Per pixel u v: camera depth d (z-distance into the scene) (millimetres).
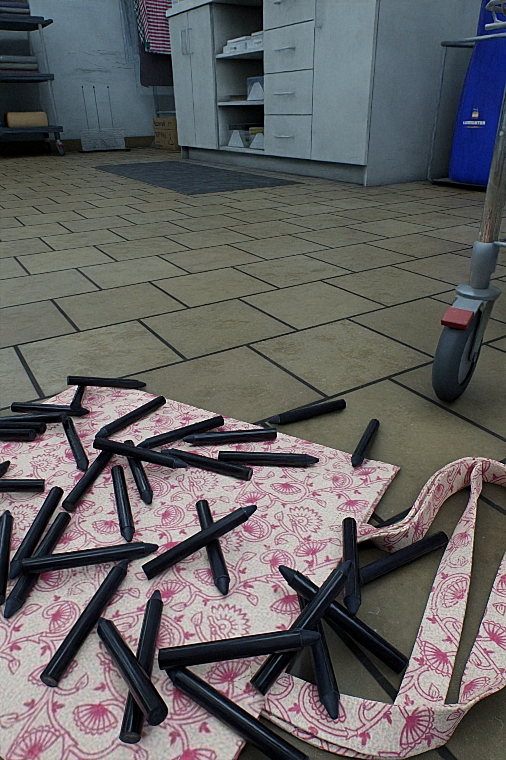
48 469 519
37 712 313
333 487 487
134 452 505
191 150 3797
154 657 333
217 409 639
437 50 2280
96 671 332
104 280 1131
